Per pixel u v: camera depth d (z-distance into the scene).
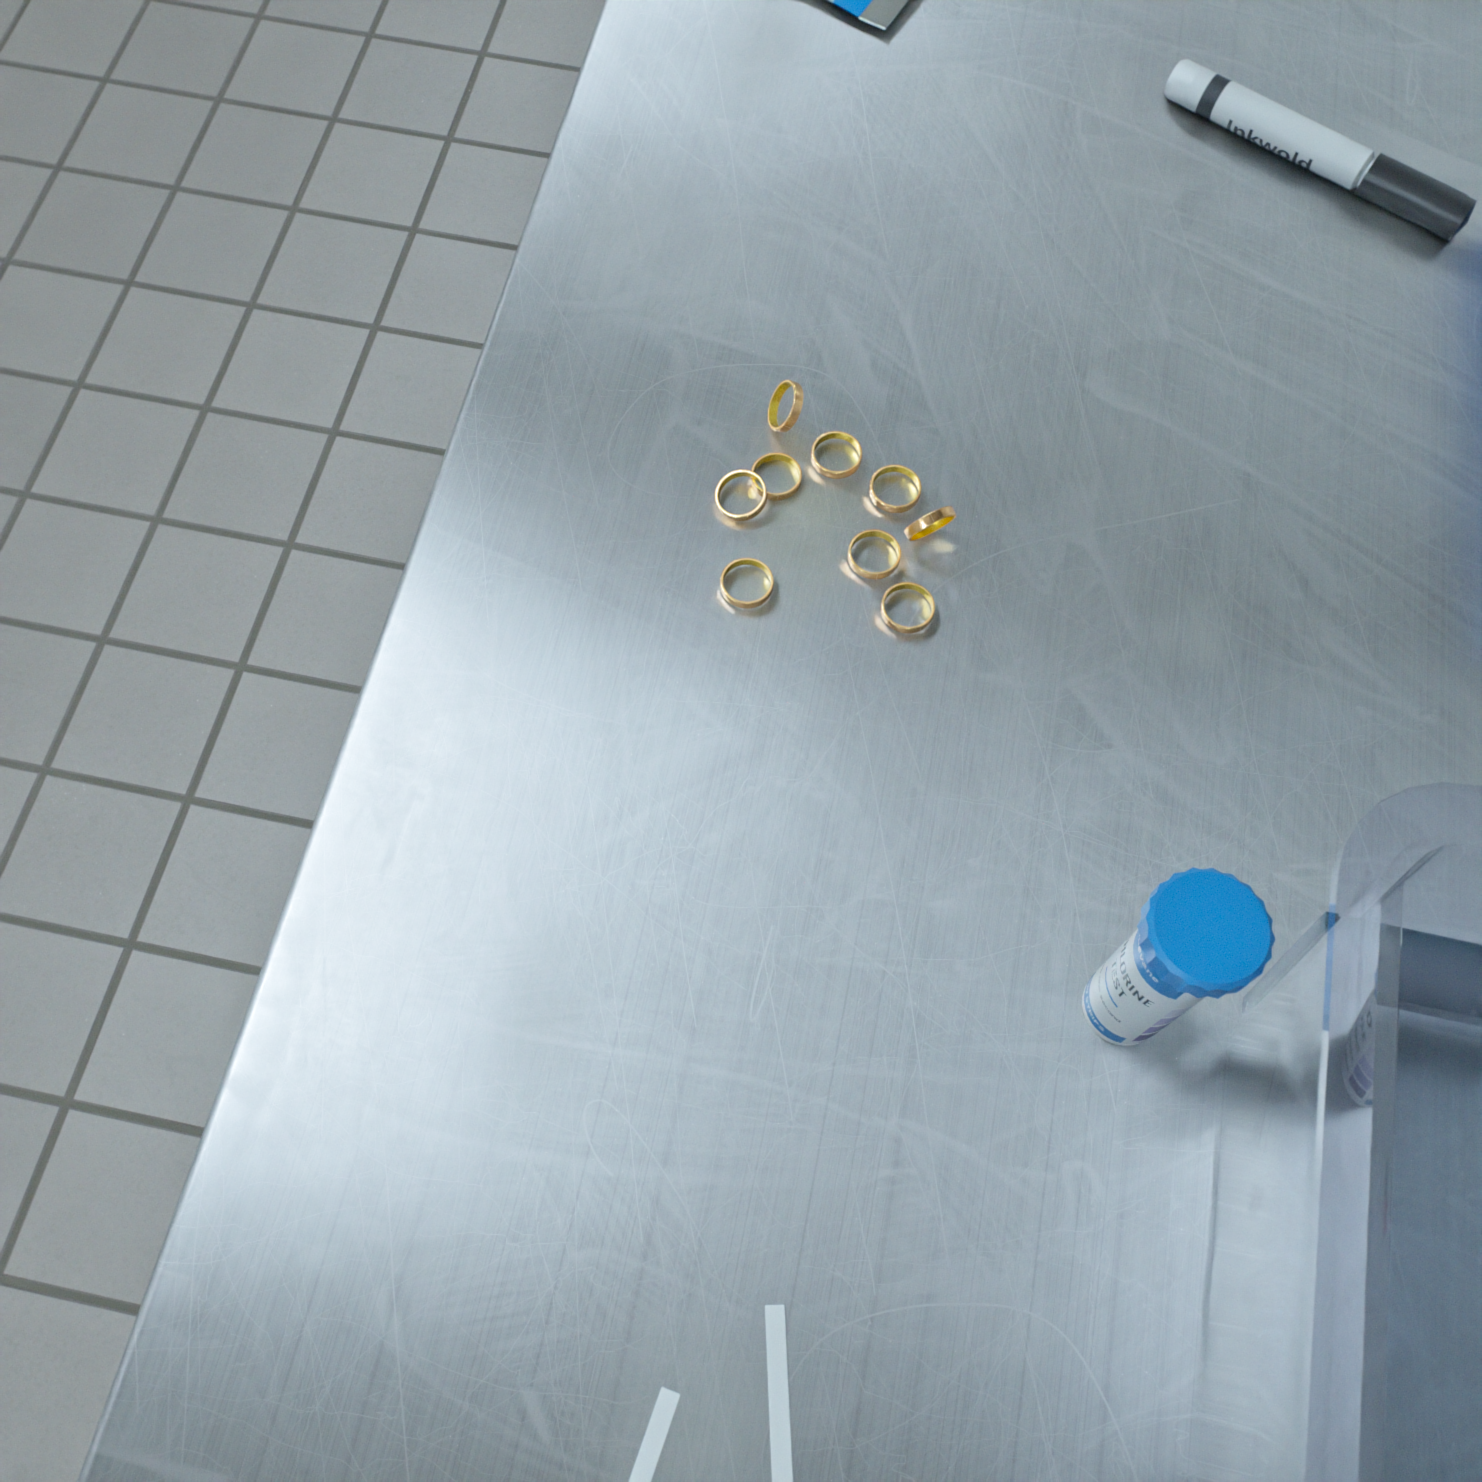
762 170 0.609
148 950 1.367
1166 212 0.602
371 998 0.461
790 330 0.574
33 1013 1.339
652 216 0.598
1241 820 0.490
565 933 0.471
